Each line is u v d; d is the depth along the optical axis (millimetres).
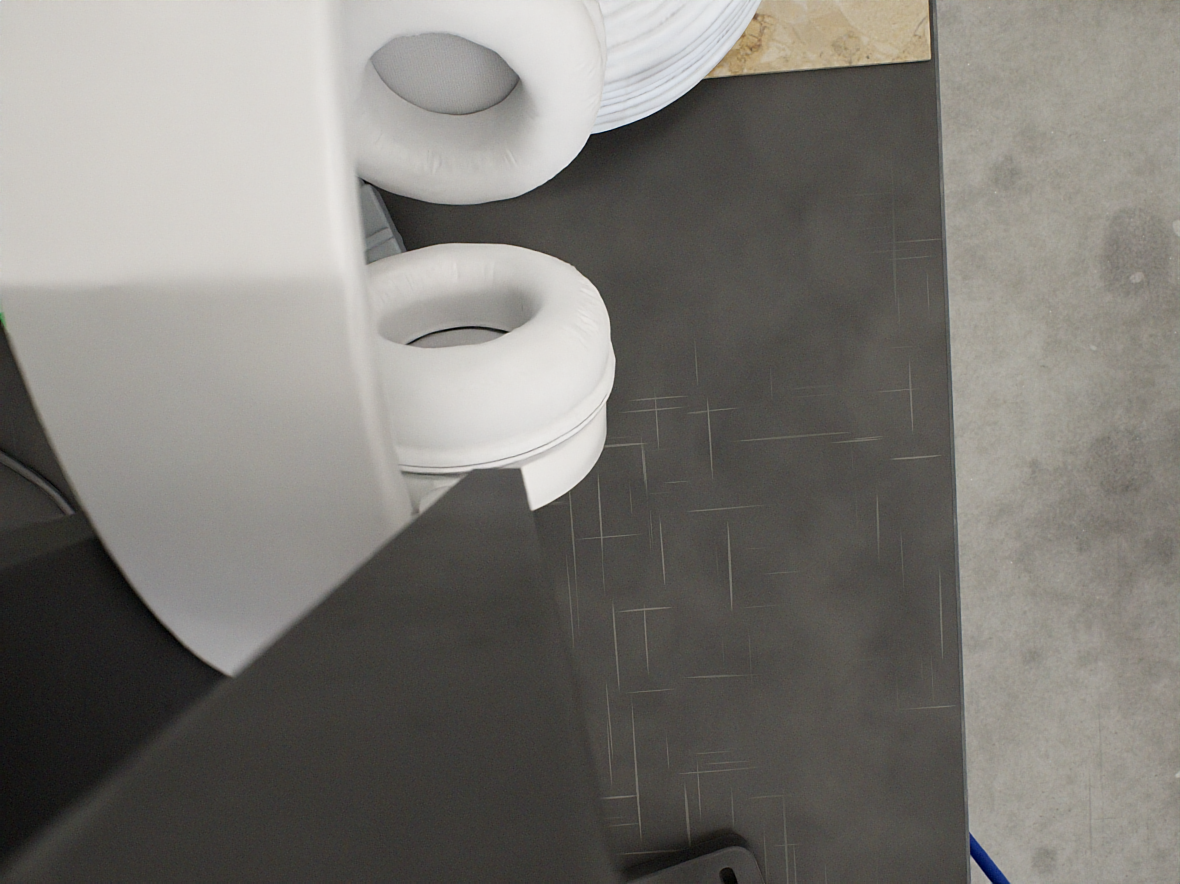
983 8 1158
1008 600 1230
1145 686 1239
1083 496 1215
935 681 359
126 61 52
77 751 66
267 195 55
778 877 367
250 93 53
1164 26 1158
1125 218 1181
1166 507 1216
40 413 61
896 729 361
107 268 56
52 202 54
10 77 52
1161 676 1238
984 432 1209
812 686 360
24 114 53
